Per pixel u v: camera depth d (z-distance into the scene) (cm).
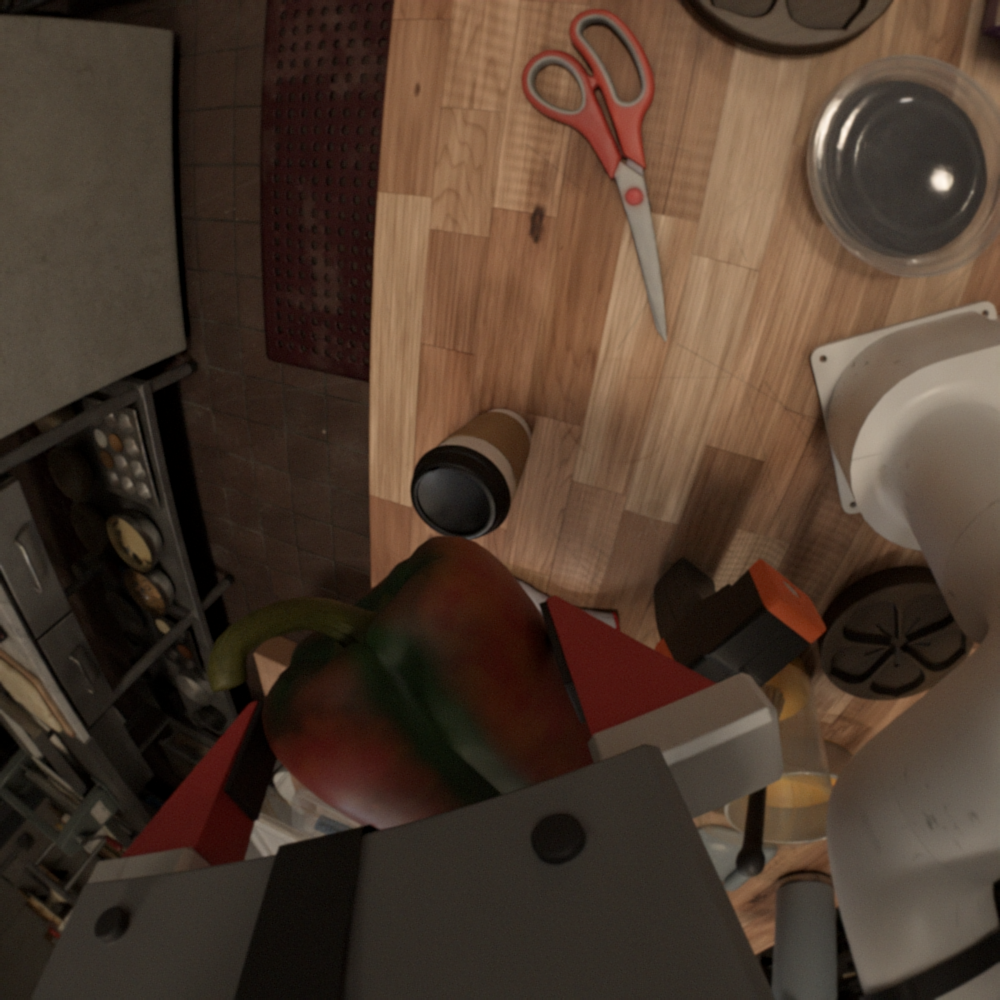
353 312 141.2
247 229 137.4
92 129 99.9
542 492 44.9
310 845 6.5
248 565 209.6
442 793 11.3
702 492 40.7
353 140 116.6
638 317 35.8
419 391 43.7
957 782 14.0
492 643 11.8
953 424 23.1
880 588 37.4
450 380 42.4
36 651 121.6
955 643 37.9
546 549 47.6
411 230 37.3
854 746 48.6
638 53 26.6
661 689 9.2
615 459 41.5
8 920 307.9
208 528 206.9
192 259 147.4
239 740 12.0
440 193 35.4
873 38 22.7
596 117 29.3
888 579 37.6
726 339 34.7
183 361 168.2
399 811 11.2
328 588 200.0
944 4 20.0
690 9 25.2
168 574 189.0
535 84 30.1
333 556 190.4
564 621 12.2
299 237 133.1
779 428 36.4
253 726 12.6
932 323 28.7
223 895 6.1
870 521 29.9
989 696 14.1
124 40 95.8
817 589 41.5
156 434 155.7
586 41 27.1
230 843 9.9
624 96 29.1
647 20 26.3
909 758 16.2
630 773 6.2
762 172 28.9
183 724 267.7
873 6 20.3
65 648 132.8
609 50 27.8
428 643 11.5
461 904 5.2
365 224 126.6
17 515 110.8
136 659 228.9
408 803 11.1
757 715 7.6
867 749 19.1
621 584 47.1
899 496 26.2
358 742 10.7
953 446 22.0
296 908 5.5
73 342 117.5
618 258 34.3
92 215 110.1
